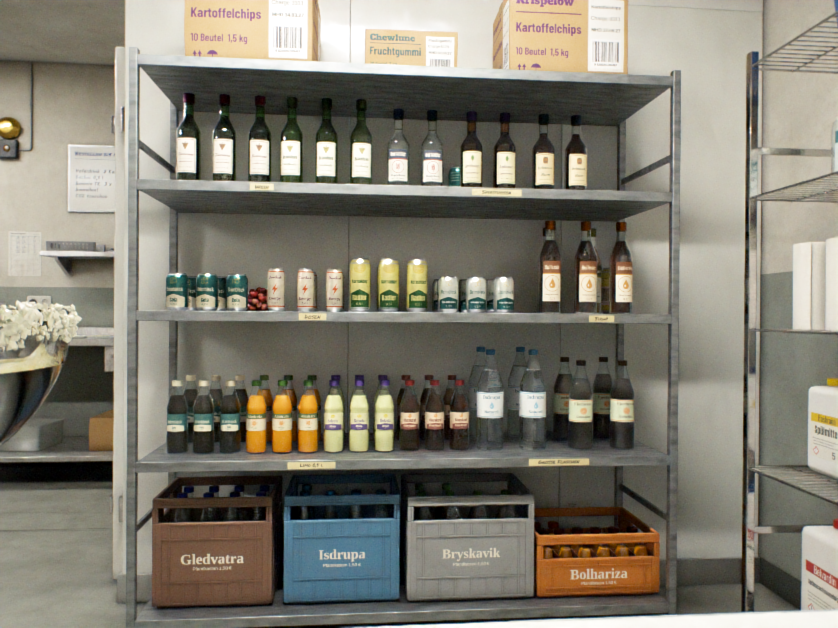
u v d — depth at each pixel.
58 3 3.589
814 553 1.805
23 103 4.428
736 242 2.577
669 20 2.548
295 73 1.981
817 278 1.772
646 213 2.543
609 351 2.533
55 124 4.447
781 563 2.456
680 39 2.552
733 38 2.571
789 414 2.416
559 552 2.146
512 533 2.079
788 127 2.433
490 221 2.488
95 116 4.470
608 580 2.108
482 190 2.008
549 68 2.110
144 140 2.373
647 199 2.056
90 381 4.475
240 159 2.404
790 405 2.411
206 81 2.055
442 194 1.998
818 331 1.627
